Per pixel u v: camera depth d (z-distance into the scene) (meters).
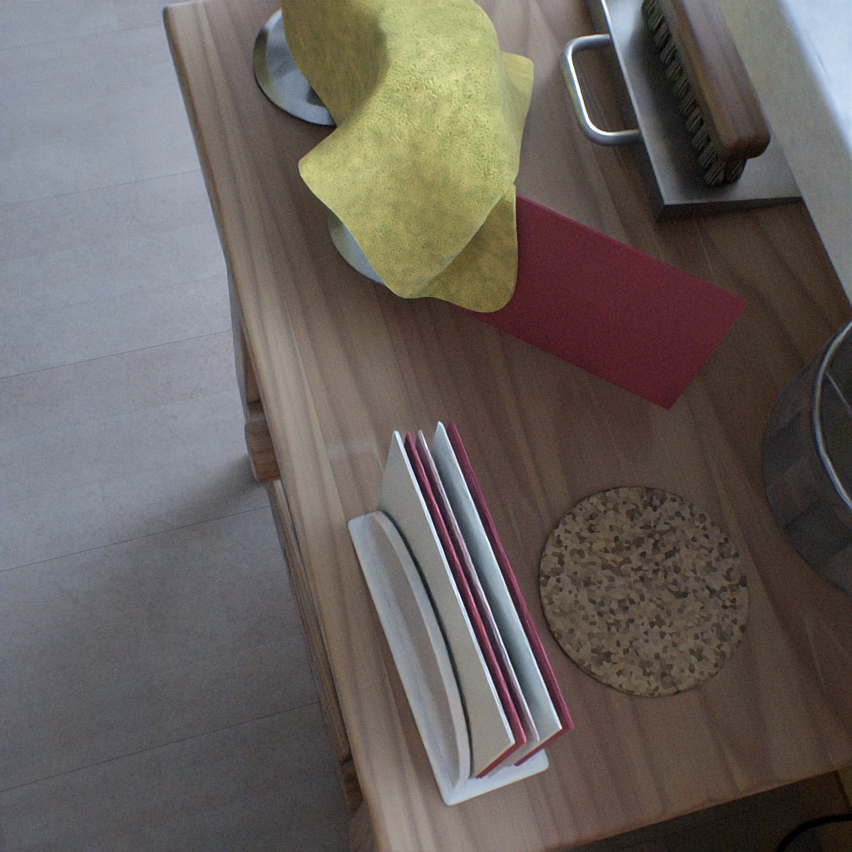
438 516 0.454
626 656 0.556
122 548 1.190
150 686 1.145
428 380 0.604
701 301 0.520
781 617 0.575
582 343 0.592
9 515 1.193
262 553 1.200
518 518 0.582
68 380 1.250
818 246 0.652
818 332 0.633
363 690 0.546
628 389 0.609
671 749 0.548
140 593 1.176
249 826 1.107
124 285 1.295
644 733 0.549
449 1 0.510
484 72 0.504
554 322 0.588
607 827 0.534
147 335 1.276
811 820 1.094
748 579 0.580
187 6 0.674
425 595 0.481
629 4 0.700
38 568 1.176
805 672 0.566
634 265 0.520
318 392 0.597
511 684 0.438
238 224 0.627
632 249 0.512
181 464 1.227
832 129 0.426
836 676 0.567
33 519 1.194
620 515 0.581
